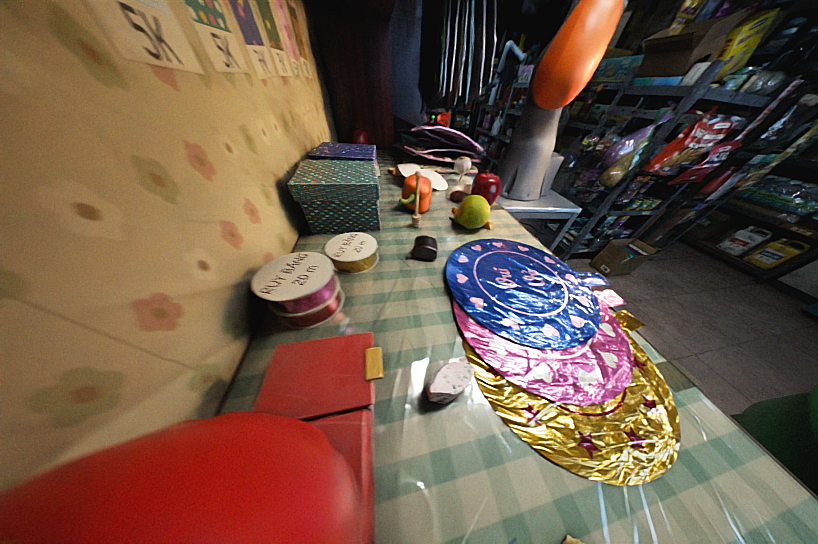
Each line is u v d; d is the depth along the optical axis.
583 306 0.264
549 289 0.282
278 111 0.318
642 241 1.715
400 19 0.636
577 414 0.178
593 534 0.131
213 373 0.162
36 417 0.082
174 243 0.142
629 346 0.232
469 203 0.368
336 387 0.152
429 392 0.163
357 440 0.131
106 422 0.101
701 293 1.670
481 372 0.200
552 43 0.520
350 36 0.629
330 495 0.057
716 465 0.163
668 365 0.226
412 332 0.229
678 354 1.218
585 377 0.199
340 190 0.308
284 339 0.210
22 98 0.086
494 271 0.301
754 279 1.867
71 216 0.096
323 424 0.135
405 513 0.131
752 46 0.982
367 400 0.147
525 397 0.185
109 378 0.103
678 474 0.157
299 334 0.216
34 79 0.089
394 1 0.472
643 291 1.626
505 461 0.154
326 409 0.141
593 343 0.229
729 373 1.153
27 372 0.081
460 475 0.146
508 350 0.214
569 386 0.192
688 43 0.934
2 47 0.082
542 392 0.187
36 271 0.085
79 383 0.093
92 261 0.101
